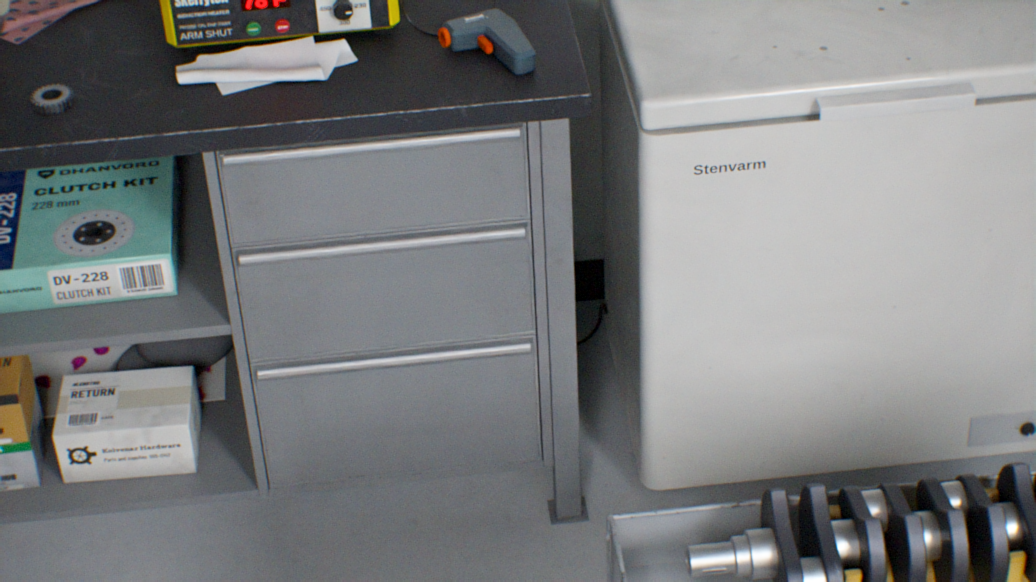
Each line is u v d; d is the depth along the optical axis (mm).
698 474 3484
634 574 2325
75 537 3529
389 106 2933
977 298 3311
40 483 3416
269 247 3088
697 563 2175
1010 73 3045
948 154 3127
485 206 3086
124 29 3149
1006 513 2192
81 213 3293
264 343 3202
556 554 3444
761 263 3218
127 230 3248
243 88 2990
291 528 3523
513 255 3149
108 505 3375
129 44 3111
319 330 3198
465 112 2932
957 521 2142
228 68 3017
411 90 2966
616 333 3675
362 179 3032
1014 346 3383
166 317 3198
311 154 2970
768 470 3497
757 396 3390
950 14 3173
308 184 3027
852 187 3146
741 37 3144
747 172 3107
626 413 3639
